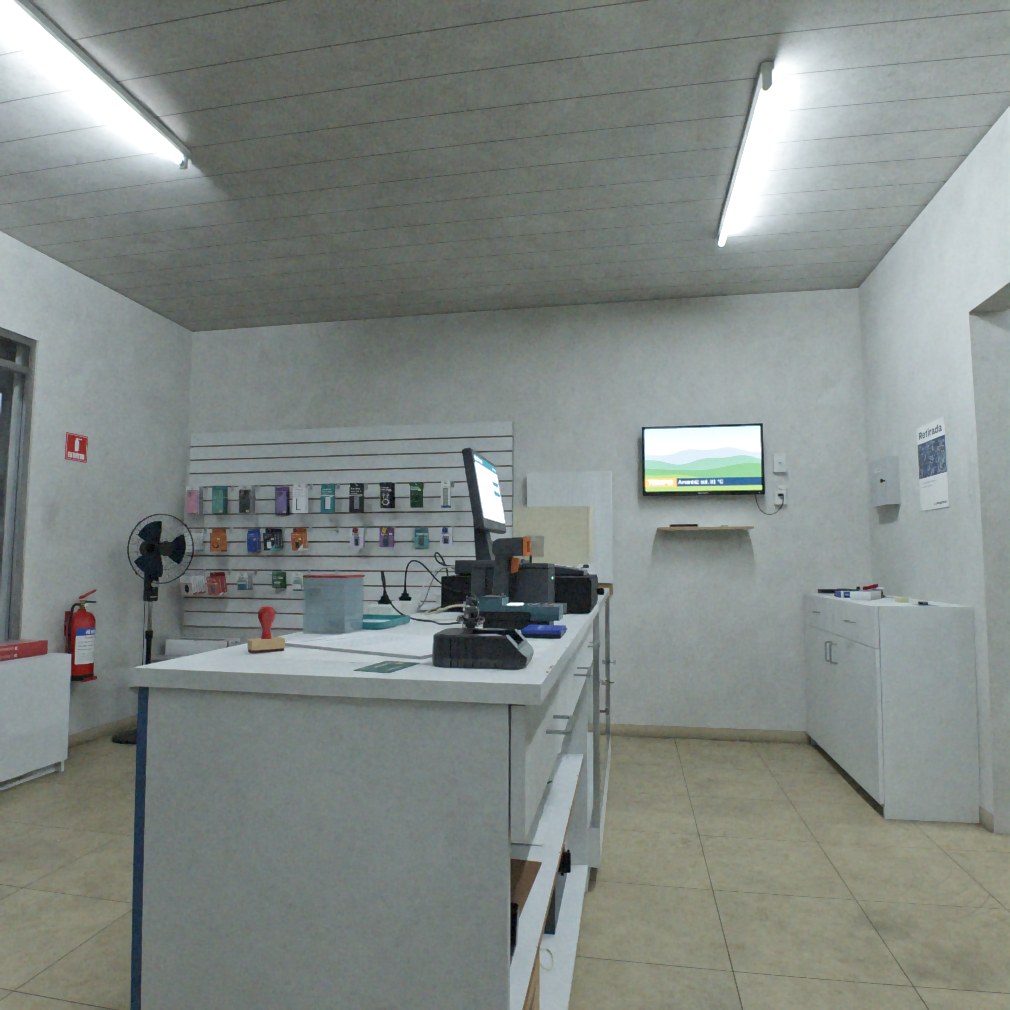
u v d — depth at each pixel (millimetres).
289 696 834
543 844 1485
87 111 2453
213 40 2120
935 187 2951
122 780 3201
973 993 1604
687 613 4109
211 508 4740
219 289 4134
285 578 4576
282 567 4604
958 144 2636
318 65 2240
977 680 2715
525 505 4347
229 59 2206
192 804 846
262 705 839
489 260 3743
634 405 4271
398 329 4609
